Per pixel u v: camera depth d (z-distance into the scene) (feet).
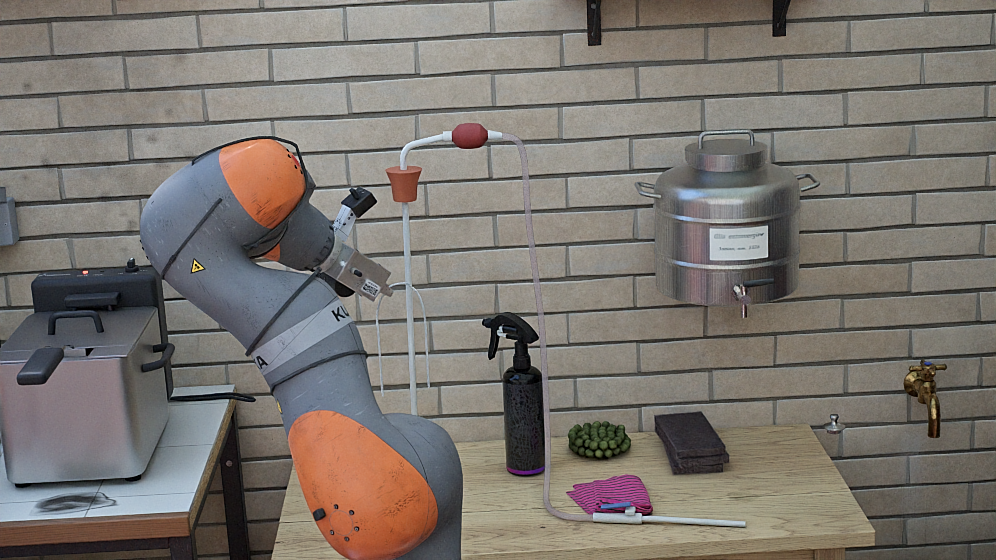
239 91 9.100
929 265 9.539
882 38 9.144
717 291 8.645
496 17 9.034
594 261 9.460
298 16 8.993
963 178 9.396
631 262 9.470
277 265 9.402
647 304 9.545
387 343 9.557
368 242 9.379
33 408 8.000
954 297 9.605
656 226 8.899
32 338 8.283
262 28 9.005
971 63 9.205
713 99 9.211
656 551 8.262
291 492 9.103
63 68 9.031
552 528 8.479
